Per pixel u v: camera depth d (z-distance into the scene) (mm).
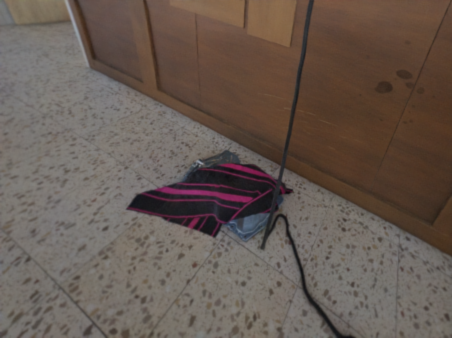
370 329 675
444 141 762
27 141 1049
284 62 930
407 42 705
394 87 771
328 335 649
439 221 857
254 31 933
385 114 819
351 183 1000
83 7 1432
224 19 979
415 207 901
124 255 733
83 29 1495
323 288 732
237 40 997
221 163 947
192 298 669
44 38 1941
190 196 877
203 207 866
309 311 682
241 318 649
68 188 889
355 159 946
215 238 805
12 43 1788
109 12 1338
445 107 723
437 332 699
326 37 814
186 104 1307
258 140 1145
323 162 1028
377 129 854
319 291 724
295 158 1079
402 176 877
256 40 952
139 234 785
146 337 602
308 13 509
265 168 1107
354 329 668
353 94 846
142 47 1294
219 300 672
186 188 870
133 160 1030
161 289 677
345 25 770
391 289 763
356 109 863
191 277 706
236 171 894
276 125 1074
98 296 653
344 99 870
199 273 717
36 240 745
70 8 1460
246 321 645
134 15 1221
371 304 721
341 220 937
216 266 737
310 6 503
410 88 749
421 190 863
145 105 1377
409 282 790
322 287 734
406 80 746
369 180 952
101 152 1044
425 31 673
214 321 637
